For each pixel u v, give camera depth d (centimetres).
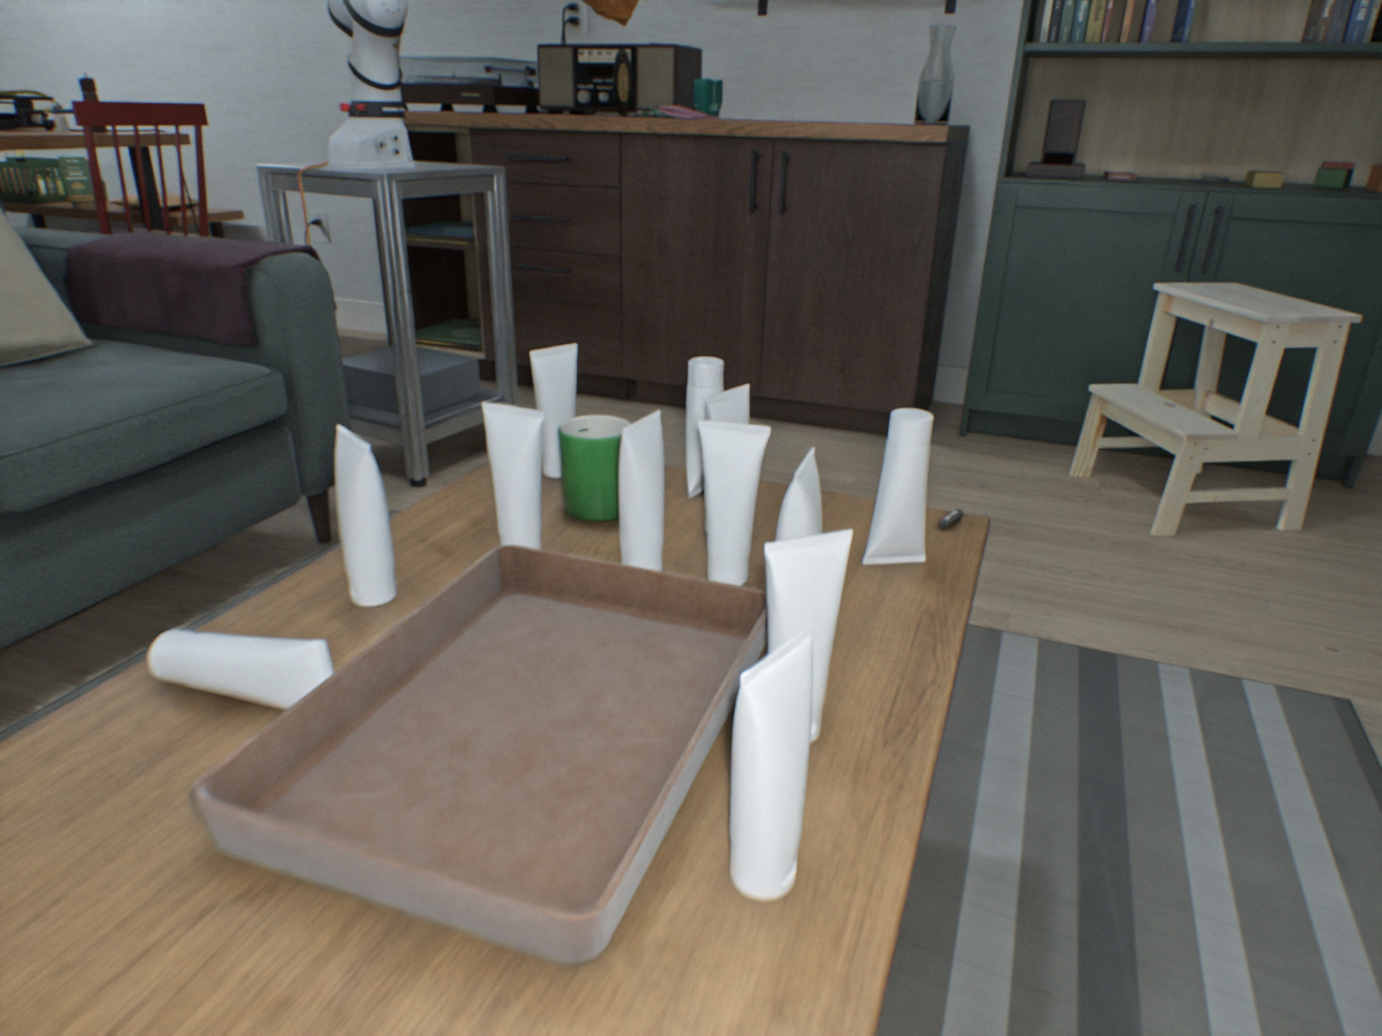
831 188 241.8
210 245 173.8
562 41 295.2
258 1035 43.3
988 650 160.8
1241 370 236.0
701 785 60.0
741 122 241.7
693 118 248.1
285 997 45.1
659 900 51.2
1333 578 190.6
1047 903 109.2
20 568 130.1
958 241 283.4
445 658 72.4
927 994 97.5
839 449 257.1
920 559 91.0
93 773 59.8
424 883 47.3
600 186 264.8
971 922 106.3
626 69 260.1
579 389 300.9
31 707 140.4
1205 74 242.7
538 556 81.3
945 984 98.6
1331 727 142.4
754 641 68.8
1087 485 236.1
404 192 200.2
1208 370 234.0
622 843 54.6
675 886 52.2
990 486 233.9
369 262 366.0
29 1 379.0
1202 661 160.0
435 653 72.8
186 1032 43.3
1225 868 114.9
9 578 128.9
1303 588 186.2
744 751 47.2
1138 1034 93.8
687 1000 45.5
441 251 331.9
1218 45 214.7
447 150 325.5
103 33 371.4
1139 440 239.6
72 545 136.8
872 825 57.0
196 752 61.9
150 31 362.8
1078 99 255.1
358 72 205.5
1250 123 243.1
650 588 78.5
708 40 288.0
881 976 47.1
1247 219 223.4
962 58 264.6
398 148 213.5
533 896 50.8
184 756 61.5
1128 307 240.0
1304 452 204.6
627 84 262.4
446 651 73.3
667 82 265.8
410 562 88.3
